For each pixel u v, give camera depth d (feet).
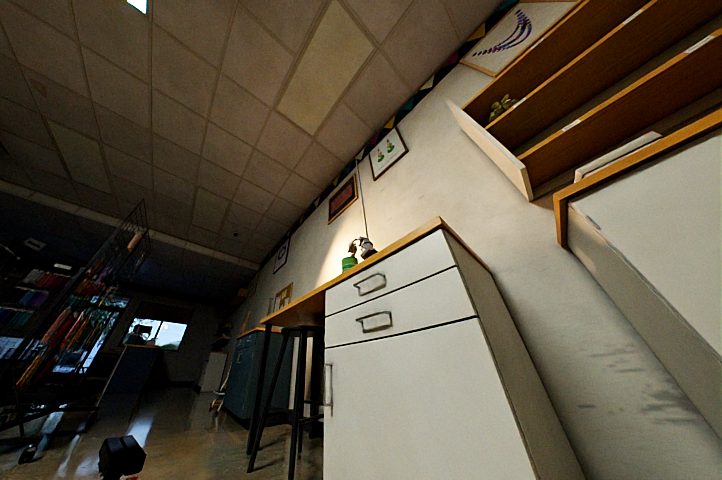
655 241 1.077
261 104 6.564
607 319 1.767
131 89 5.711
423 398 1.332
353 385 1.878
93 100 5.809
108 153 7.430
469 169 3.777
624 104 1.715
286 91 6.303
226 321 21.481
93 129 6.574
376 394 1.642
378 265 2.243
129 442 1.784
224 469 2.768
